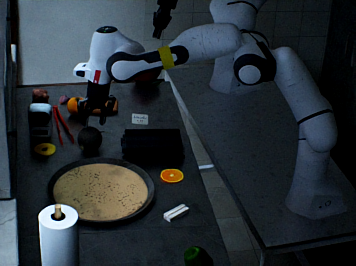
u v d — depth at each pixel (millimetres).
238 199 2821
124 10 4060
